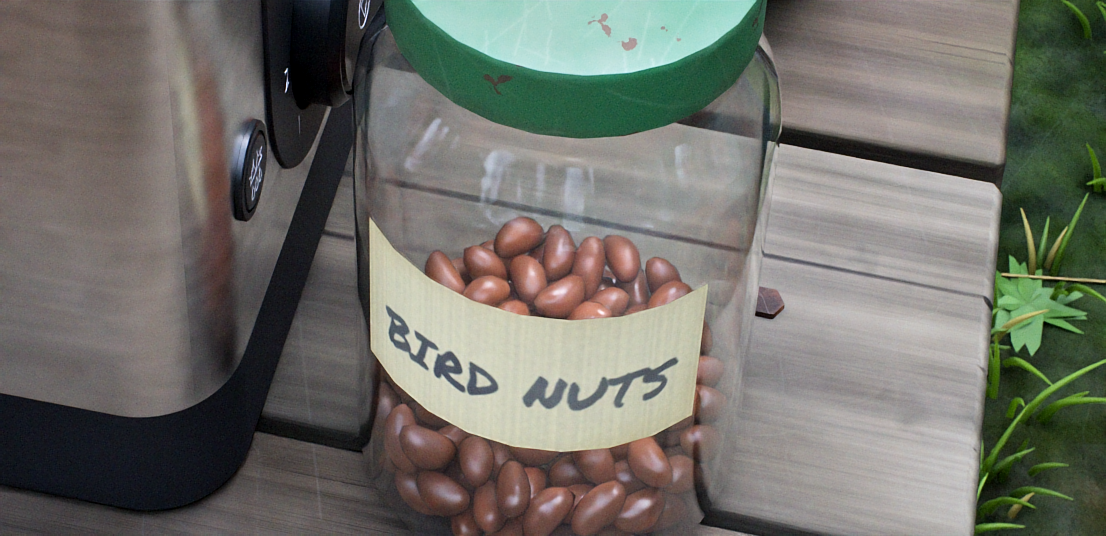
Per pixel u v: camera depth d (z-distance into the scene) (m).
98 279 0.468
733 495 0.528
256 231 0.501
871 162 0.602
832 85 0.620
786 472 0.534
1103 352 1.589
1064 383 1.528
